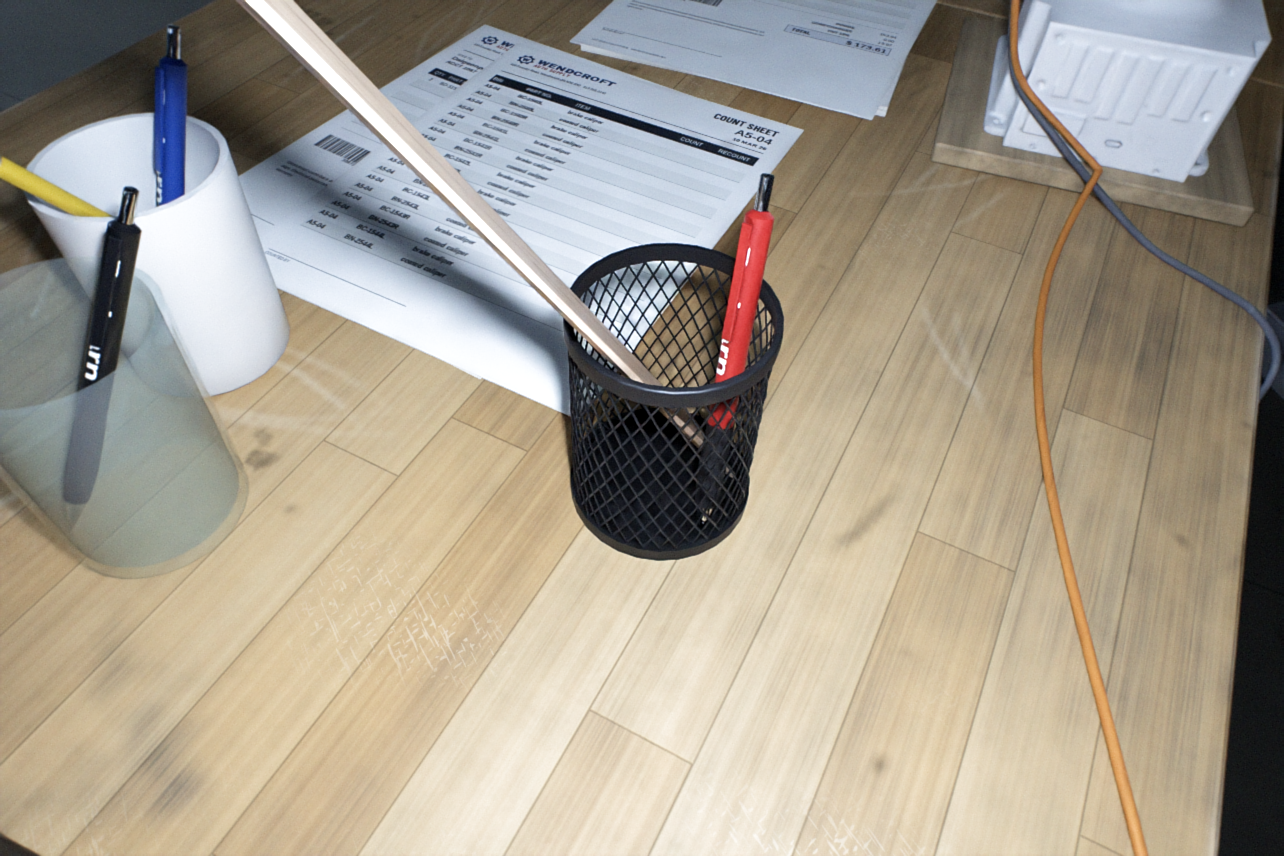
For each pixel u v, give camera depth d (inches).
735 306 11.99
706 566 13.87
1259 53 18.58
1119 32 18.42
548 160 20.76
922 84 23.70
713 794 11.63
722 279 18.30
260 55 23.58
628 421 15.57
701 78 23.53
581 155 20.93
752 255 11.69
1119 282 18.64
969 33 24.51
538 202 19.69
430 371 16.37
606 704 12.38
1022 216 20.03
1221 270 19.01
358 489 14.60
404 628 13.02
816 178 20.74
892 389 16.44
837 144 21.69
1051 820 11.56
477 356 16.57
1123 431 15.95
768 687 12.61
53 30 99.97
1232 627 13.47
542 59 23.79
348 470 14.85
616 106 22.38
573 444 13.52
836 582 13.75
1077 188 20.54
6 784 11.44
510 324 17.15
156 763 11.67
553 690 12.48
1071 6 19.13
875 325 17.55
